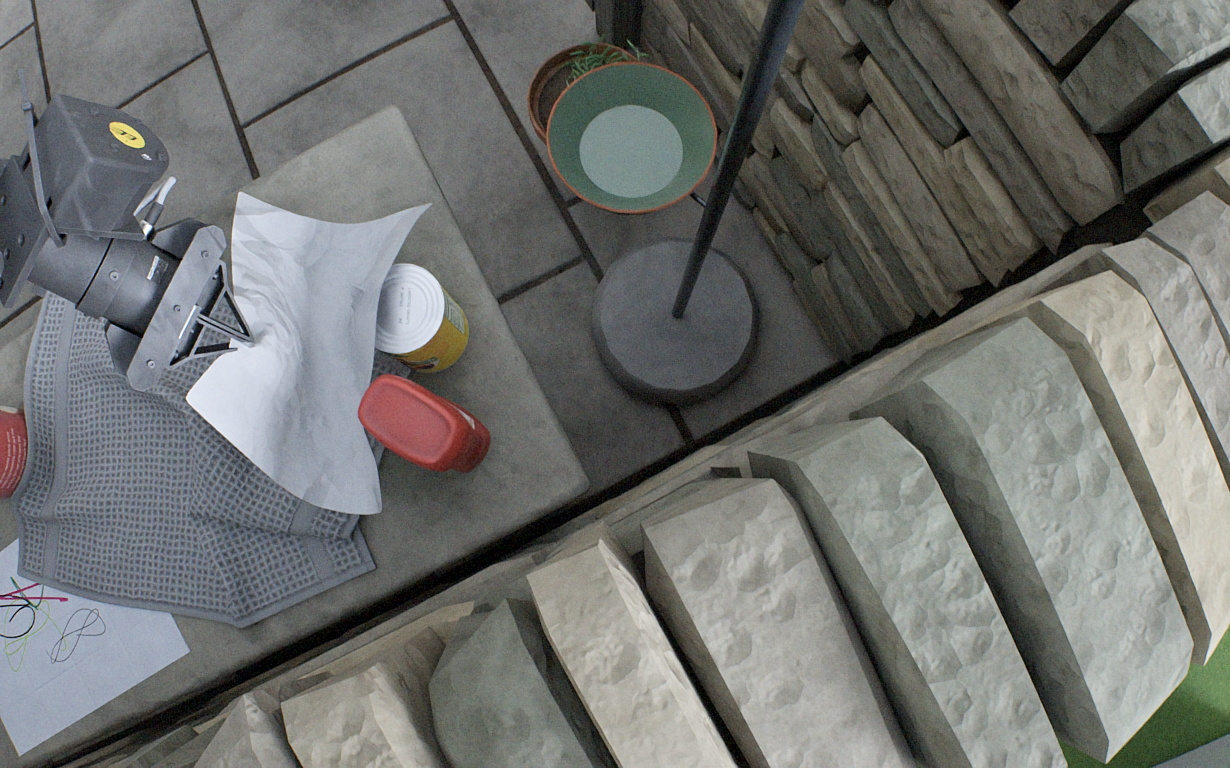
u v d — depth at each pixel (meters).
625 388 1.445
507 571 0.553
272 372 0.482
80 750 1.332
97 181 0.320
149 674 0.620
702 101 0.847
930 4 0.655
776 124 1.127
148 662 0.622
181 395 0.630
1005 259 0.757
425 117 1.536
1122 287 0.376
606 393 1.450
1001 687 0.344
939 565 0.353
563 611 0.339
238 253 0.534
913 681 0.349
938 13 0.653
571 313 1.472
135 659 0.622
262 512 0.624
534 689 0.356
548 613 0.340
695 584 0.371
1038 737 0.338
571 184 0.833
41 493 0.628
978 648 0.348
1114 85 0.489
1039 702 0.339
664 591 0.379
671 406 1.452
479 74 1.551
